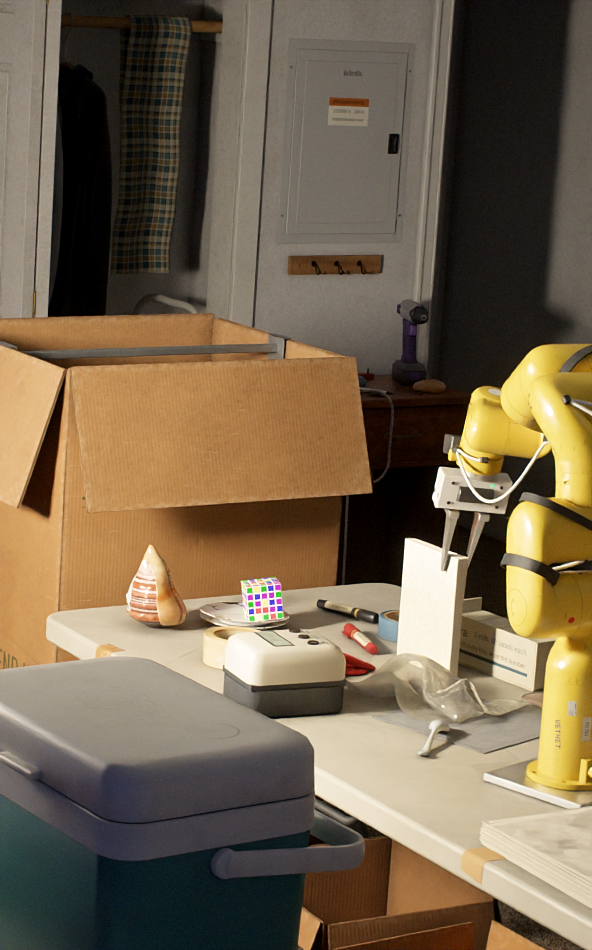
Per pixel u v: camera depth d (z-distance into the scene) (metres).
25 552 4.832
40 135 6.287
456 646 4.369
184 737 2.459
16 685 2.590
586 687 3.785
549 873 3.445
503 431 4.141
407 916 4.366
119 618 4.631
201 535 4.862
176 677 2.654
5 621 4.921
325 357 4.922
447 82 7.257
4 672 2.632
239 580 4.928
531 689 4.342
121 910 2.383
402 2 7.146
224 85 6.998
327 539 5.018
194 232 7.776
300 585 5.006
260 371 4.840
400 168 7.254
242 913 2.456
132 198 7.273
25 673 2.634
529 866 3.483
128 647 4.449
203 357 5.398
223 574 4.907
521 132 8.561
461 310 8.901
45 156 6.290
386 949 4.282
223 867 2.416
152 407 4.709
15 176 6.309
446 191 8.899
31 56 6.214
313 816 2.492
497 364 8.743
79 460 4.692
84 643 4.485
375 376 7.260
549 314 8.487
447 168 8.881
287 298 7.147
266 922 2.476
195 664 4.372
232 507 4.886
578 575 3.775
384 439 6.942
